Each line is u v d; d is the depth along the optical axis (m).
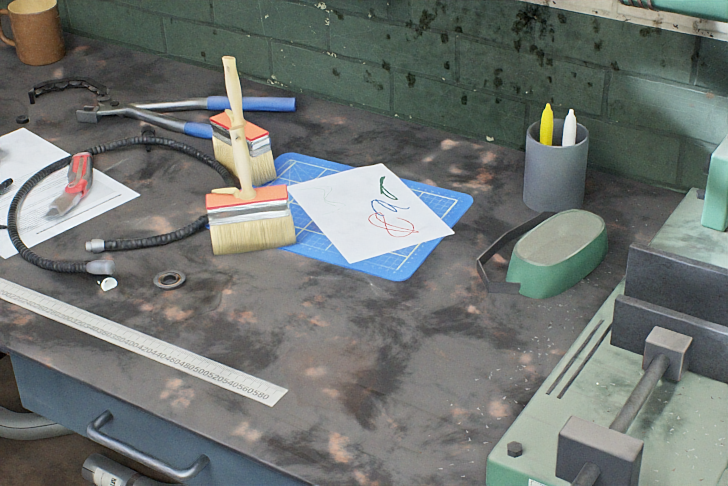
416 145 1.689
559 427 1.109
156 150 1.699
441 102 1.714
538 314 1.342
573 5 1.521
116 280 1.423
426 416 1.201
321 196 1.569
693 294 1.228
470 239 1.477
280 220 1.443
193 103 1.790
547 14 1.548
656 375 1.117
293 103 1.776
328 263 1.441
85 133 1.750
